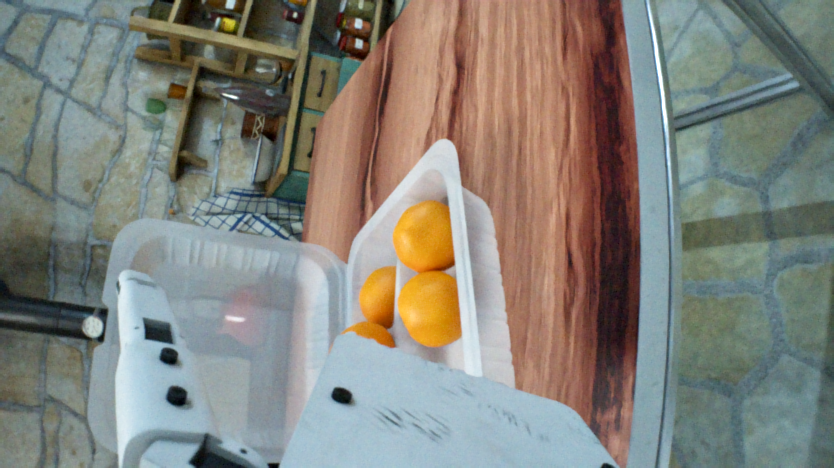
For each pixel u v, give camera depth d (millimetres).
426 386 110
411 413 93
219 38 1606
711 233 892
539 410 120
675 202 250
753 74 813
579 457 97
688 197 960
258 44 1678
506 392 126
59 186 1515
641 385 203
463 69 414
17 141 1439
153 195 1706
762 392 716
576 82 271
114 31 1666
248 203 1825
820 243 659
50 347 1428
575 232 257
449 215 341
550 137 288
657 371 210
